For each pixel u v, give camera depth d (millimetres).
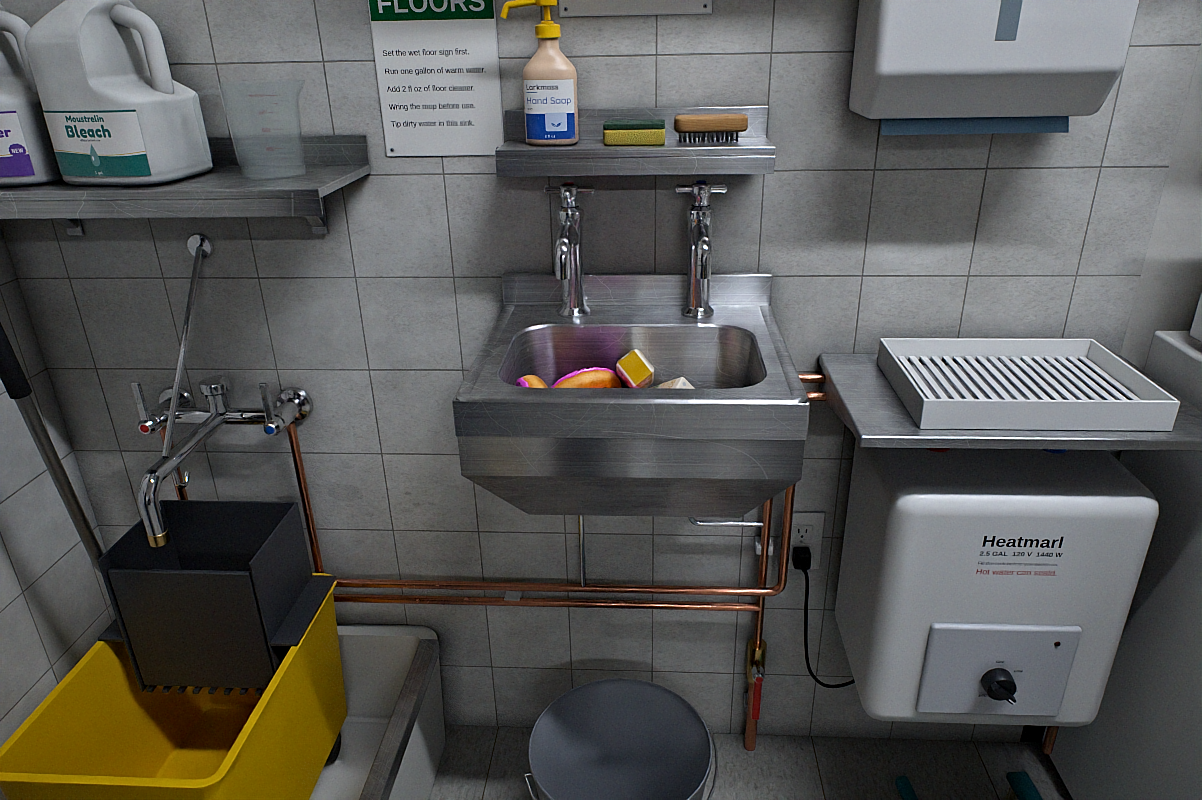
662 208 1183
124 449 1407
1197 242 1164
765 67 1097
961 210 1159
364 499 1420
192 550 1376
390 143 1165
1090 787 1346
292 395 1331
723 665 1526
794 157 1143
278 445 1386
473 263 1233
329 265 1248
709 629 1493
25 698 1309
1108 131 1105
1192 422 1018
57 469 1118
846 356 1243
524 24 1092
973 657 1139
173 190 1010
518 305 1238
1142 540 1058
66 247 1261
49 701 1142
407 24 1099
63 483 1130
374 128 1160
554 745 1351
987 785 1477
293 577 1313
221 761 1396
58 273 1280
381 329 1287
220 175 1107
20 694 1299
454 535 1441
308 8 1100
